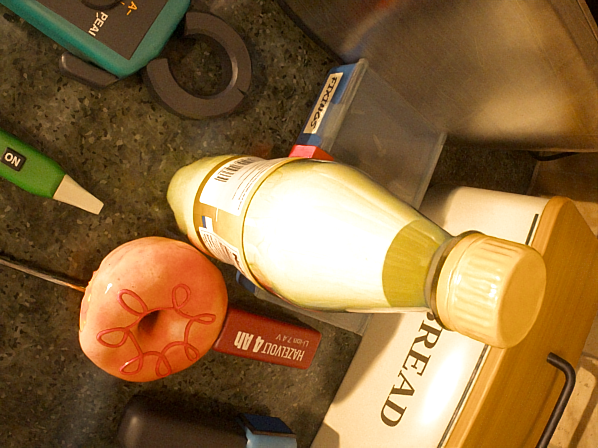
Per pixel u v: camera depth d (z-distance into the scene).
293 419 0.394
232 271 0.336
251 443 0.325
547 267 0.324
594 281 0.394
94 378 0.289
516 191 0.535
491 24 0.224
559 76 0.237
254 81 0.320
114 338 0.246
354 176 0.180
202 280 0.269
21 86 0.236
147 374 0.274
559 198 0.329
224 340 0.310
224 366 0.345
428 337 0.366
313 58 0.344
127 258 0.242
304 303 0.184
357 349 0.419
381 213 0.157
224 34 0.275
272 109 0.332
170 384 0.322
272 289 0.193
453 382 0.331
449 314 0.128
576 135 0.285
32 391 0.265
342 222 0.161
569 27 0.204
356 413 0.386
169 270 0.252
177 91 0.266
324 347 0.399
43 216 0.256
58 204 0.260
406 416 0.348
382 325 0.407
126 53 0.240
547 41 0.216
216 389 0.344
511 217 0.352
